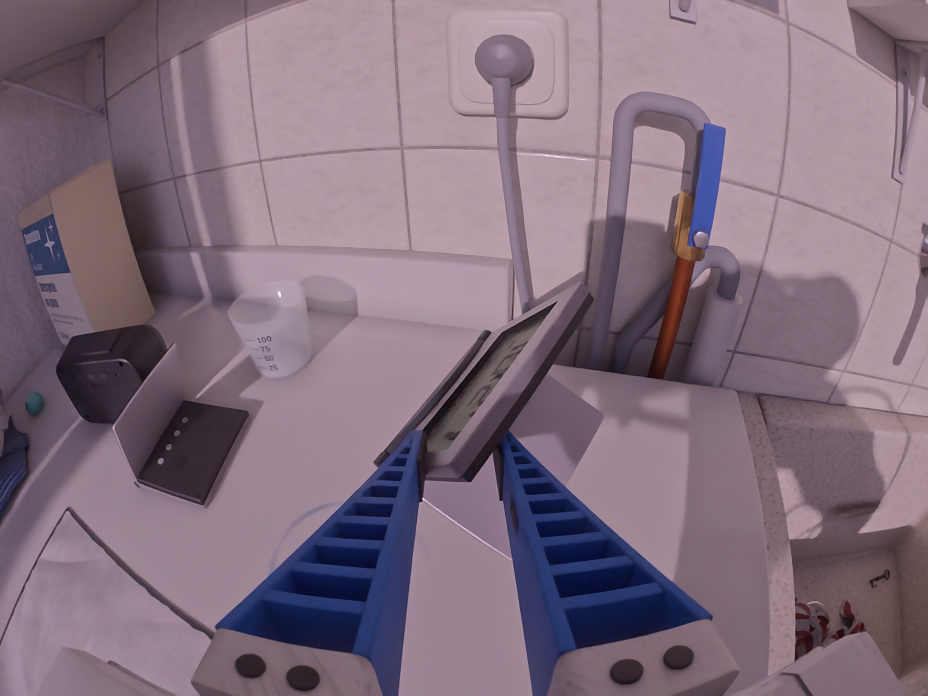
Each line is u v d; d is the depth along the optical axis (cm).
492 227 33.3
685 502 21.9
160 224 42.8
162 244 44.8
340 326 38.1
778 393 33.8
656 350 31.5
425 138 30.1
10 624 8.5
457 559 20.4
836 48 13.8
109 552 17.9
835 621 31.2
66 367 23.3
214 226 40.7
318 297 39.7
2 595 10.1
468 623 17.4
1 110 16.7
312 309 40.8
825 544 39.1
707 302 28.0
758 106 20.6
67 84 27.5
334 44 26.3
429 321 37.8
